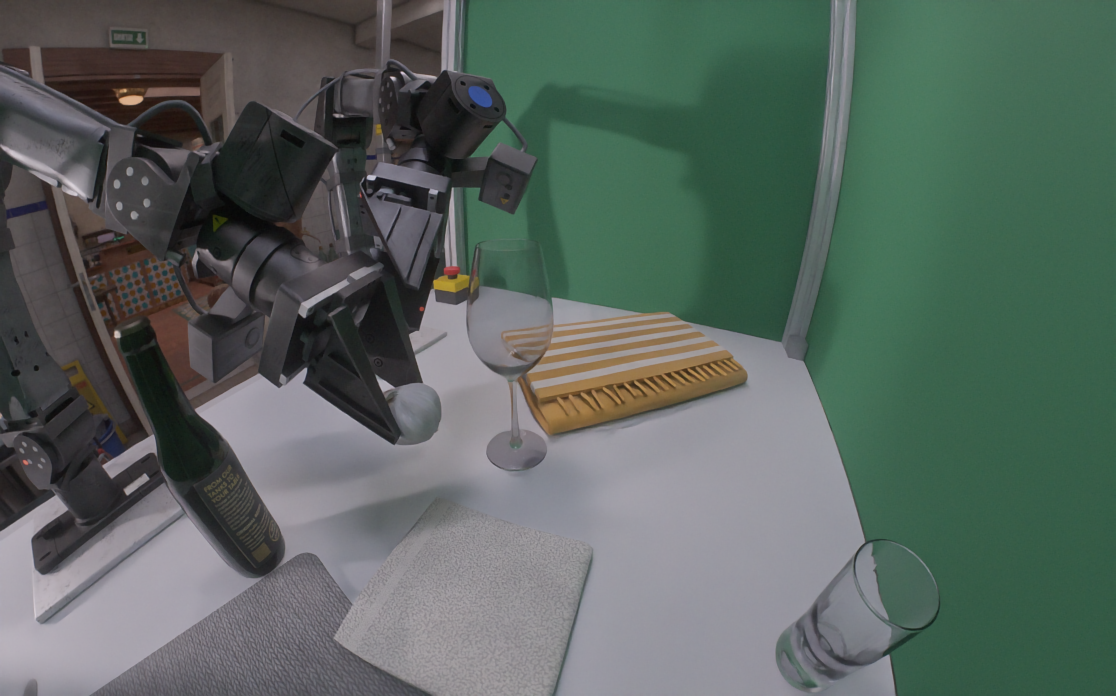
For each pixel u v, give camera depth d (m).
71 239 0.719
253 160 0.155
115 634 0.119
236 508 0.191
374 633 0.185
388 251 0.245
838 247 0.507
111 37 0.684
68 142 0.087
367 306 0.254
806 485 0.345
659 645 0.209
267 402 0.439
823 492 0.332
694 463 0.387
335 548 0.260
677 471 0.376
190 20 1.035
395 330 0.252
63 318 0.896
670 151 0.639
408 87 0.277
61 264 0.843
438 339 0.645
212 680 0.128
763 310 0.695
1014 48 0.099
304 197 0.194
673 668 0.192
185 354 2.296
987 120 0.145
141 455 0.282
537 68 0.655
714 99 0.560
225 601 0.185
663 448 0.411
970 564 0.129
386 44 1.150
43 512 0.159
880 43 0.298
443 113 0.266
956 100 0.177
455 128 0.275
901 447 0.254
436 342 0.642
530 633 0.202
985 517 0.130
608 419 0.442
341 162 0.452
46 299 0.794
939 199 0.224
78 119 0.090
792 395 0.515
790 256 0.627
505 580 0.239
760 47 0.479
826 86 0.459
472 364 0.574
